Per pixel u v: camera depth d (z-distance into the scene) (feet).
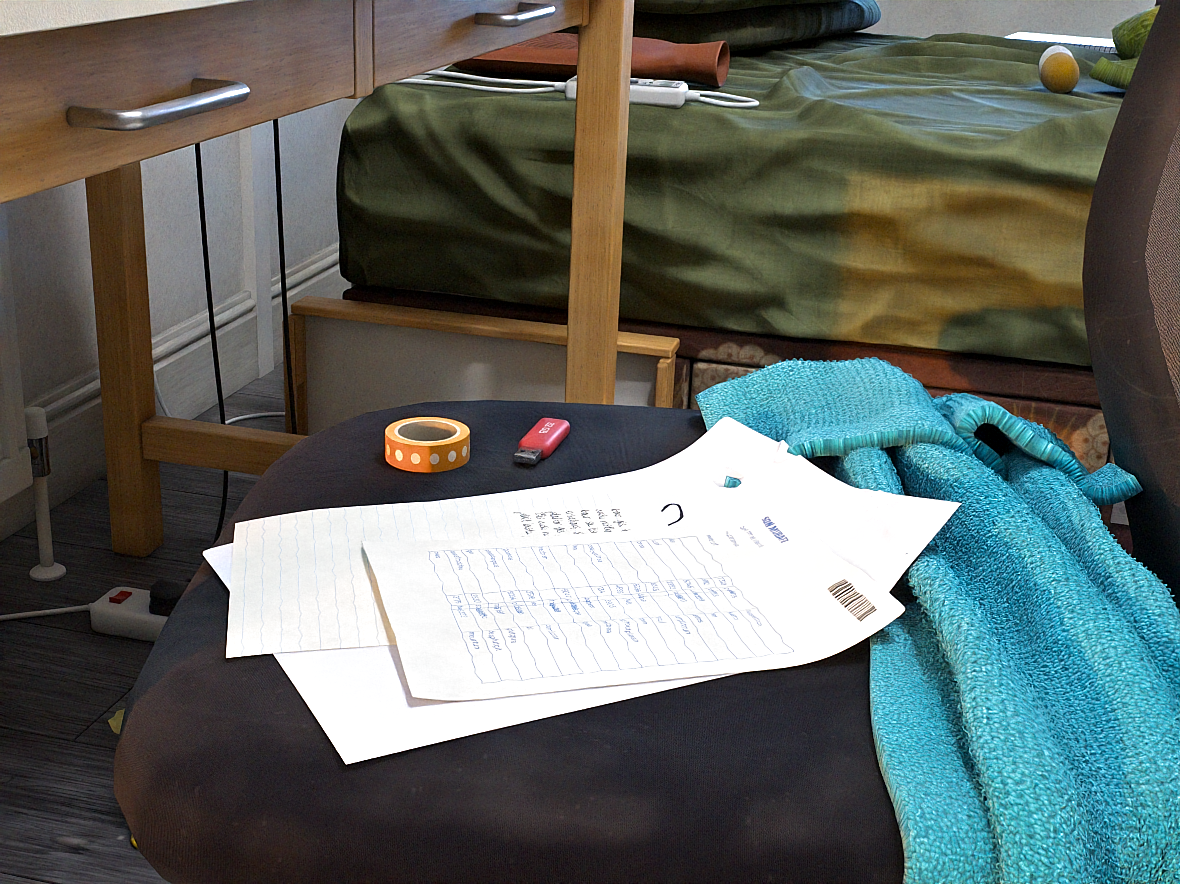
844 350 5.606
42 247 6.237
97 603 5.456
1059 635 2.055
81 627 5.491
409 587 2.214
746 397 2.900
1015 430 2.554
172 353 7.284
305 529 2.418
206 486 6.748
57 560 5.995
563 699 1.953
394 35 3.360
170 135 2.503
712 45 6.195
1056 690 1.996
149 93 2.425
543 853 1.733
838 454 2.570
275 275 8.306
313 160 8.613
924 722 1.896
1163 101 2.678
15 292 6.101
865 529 2.313
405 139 5.747
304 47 2.938
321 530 2.415
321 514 2.477
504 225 5.750
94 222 5.608
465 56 3.819
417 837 1.741
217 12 2.600
